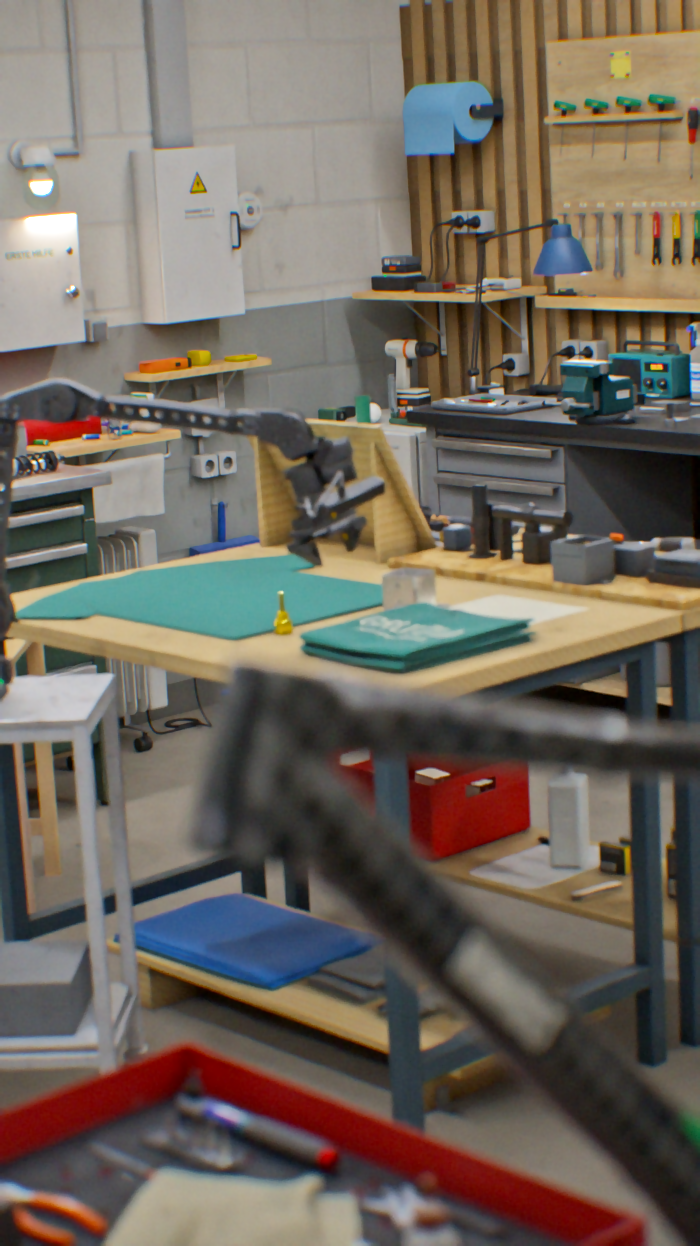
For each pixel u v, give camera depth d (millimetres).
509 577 4679
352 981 4642
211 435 7335
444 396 7818
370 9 7569
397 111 7698
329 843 1340
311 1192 2216
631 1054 4568
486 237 6962
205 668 4188
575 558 4547
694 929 4537
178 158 6975
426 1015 4496
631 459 6807
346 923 5394
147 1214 2217
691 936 4538
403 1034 4035
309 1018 4526
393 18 7639
